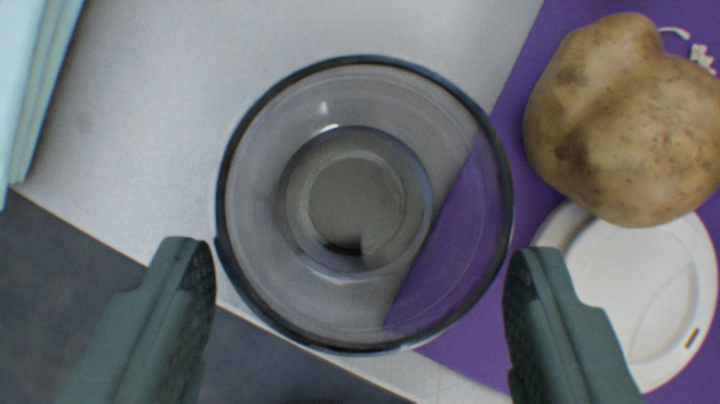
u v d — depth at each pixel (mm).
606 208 171
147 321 107
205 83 217
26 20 173
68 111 216
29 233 1076
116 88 216
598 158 162
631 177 157
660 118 155
